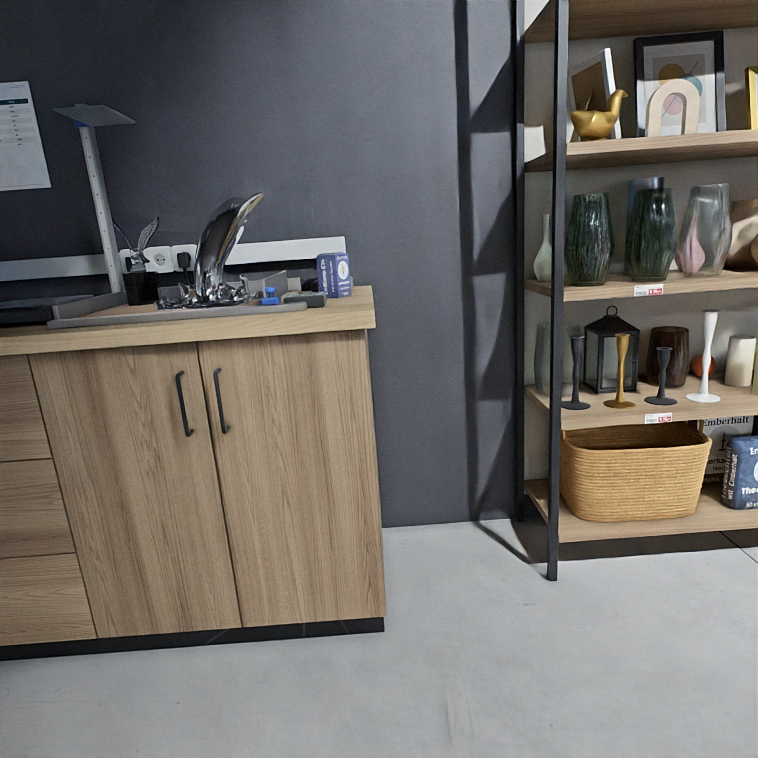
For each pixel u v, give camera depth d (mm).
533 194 1692
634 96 1625
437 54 1590
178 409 1223
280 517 1300
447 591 1619
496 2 1558
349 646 1428
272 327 1153
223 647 1458
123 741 1197
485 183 1687
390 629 1479
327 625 1460
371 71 1597
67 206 1676
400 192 1689
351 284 1603
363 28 1568
